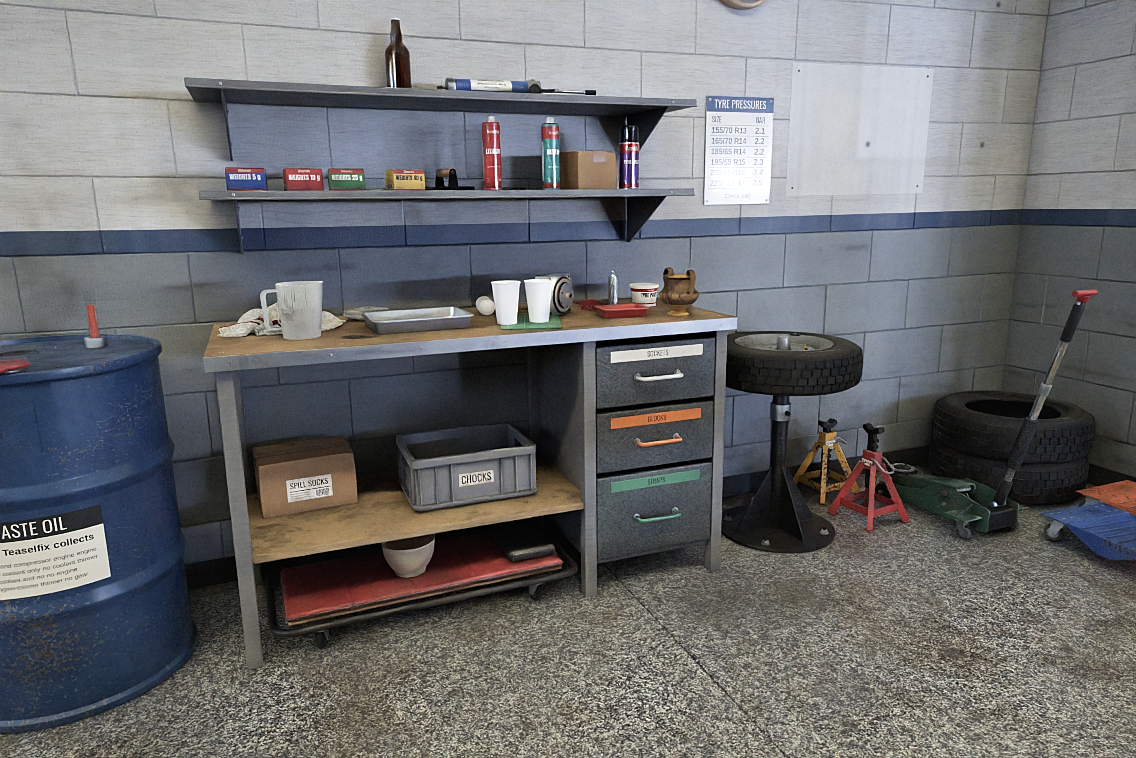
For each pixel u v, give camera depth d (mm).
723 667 2155
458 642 2290
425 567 2428
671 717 1953
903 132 3328
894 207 3392
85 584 1946
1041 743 1865
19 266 2287
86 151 2289
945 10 3280
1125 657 2204
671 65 2888
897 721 1937
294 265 2551
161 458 2096
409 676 2133
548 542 2542
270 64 2414
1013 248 3690
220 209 2442
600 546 2515
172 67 2324
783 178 3162
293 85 2132
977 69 3402
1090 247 3392
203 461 2571
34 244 2289
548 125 2441
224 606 2518
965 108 3421
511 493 2495
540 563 2484
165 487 2135
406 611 2272
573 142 2811
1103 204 3327
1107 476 3410
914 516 3148
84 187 2305
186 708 2022
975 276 3641
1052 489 3200
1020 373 3751
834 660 2185
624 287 2999
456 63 2610
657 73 2875
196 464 2565
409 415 2791
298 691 2078
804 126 3146
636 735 1890
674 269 3063
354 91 2190
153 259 2403
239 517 2084
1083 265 3427
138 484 2025
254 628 2158
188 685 2116
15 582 1878
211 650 2275
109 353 2083
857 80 3193
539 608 2471
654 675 2122
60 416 1854
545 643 2278
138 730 1945
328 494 2443
